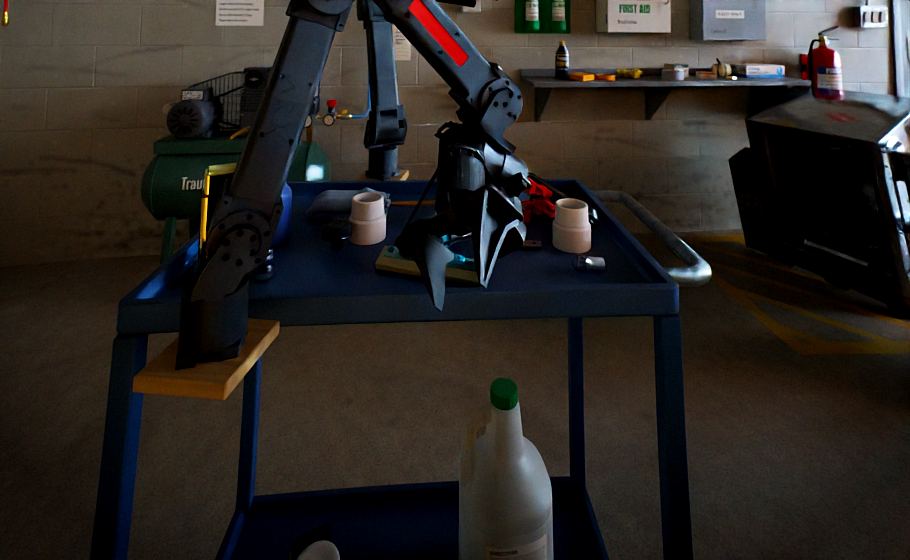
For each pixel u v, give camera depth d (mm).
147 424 1433
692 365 1671
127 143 2439
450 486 950
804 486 1276
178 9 2498
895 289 2014
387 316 564
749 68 2655
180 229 2447
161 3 2490
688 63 2797
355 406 1477
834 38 2778
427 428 1400
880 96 2271
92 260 2386
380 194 784
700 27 2701
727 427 1431
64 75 2423
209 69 2500
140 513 1195
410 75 2615
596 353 1718
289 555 863
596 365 1659
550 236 776
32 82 2406
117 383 545
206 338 462
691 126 2780
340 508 933
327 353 1707
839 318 1972
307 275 650
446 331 1829
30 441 1404
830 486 1282
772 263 2393
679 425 579
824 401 1547
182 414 1462
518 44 2690
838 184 2539
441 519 914
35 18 2422
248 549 874
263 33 2540
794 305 2045
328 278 643
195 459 1320
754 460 1335
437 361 1668
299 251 718
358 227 742
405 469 1279
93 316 1943
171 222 2071
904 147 2023
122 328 547
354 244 743
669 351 583
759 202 2431
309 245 738
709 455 1341
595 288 582
